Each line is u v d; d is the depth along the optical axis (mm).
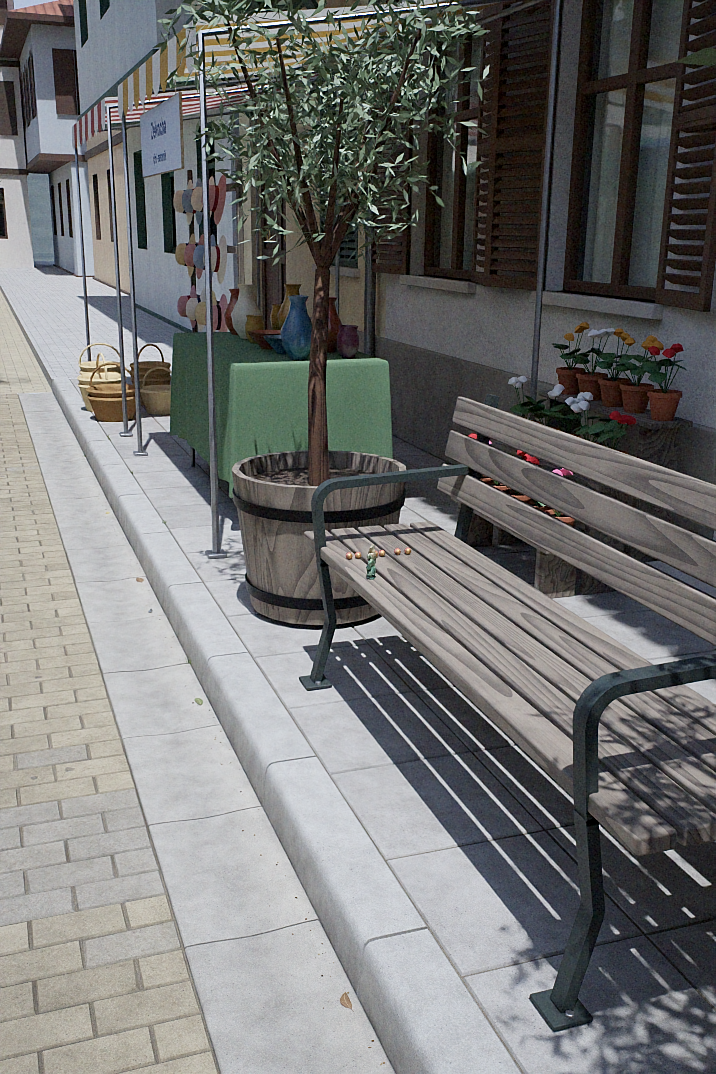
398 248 6718
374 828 2473
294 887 2449
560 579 4007
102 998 2103
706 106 3849
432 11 3011
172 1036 2001
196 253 7742
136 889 2438
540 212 5033
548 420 4604
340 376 4786
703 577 2173
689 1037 1850
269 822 2716
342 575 2927
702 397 4080
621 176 4617
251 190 10237
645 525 2368
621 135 4751
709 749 1923
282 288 9875
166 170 4858
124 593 4399
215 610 3854
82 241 8616
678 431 3998
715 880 2295
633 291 4605
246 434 4709
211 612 3834
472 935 2104
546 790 2648
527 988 1961
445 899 2216
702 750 1919
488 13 5381
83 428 7247
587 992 1953
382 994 1988
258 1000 2102
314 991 2124
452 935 2103
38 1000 2094
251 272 10472
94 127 6974
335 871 2305
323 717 3024
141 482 5755
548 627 2500
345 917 2188
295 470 3985
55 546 5008
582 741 1742
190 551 4547
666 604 2271
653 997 1943
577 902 2213
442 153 7265
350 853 2371
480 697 2137
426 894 2232
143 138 5382
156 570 4365
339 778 2693
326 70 3371
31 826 2689
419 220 6616
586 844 1798
